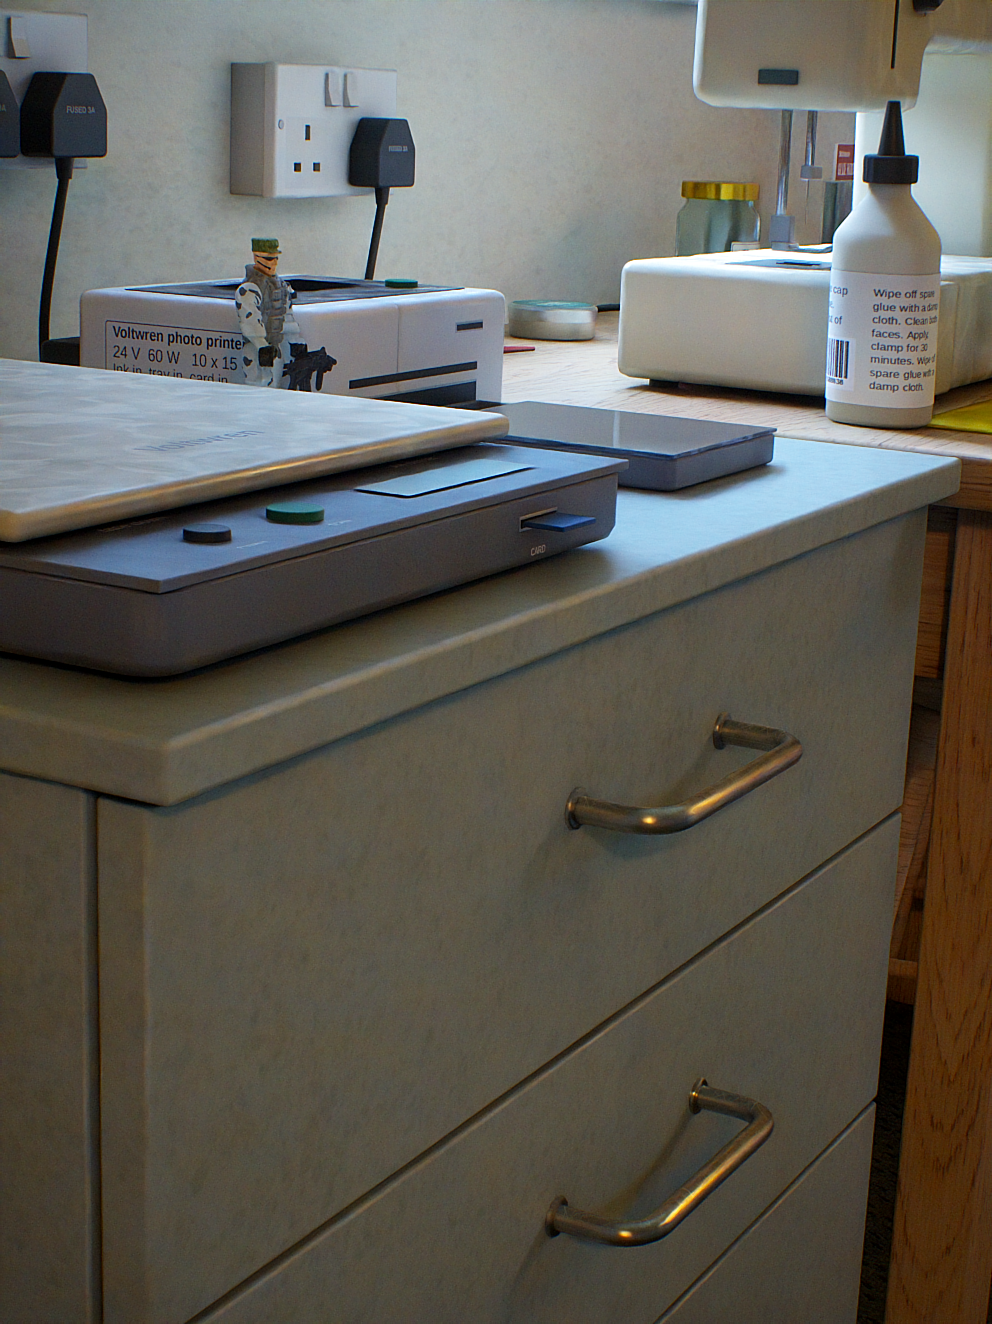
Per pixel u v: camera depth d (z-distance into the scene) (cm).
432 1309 75.8
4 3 123.8
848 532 96.2
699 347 128.2
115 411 81.0
